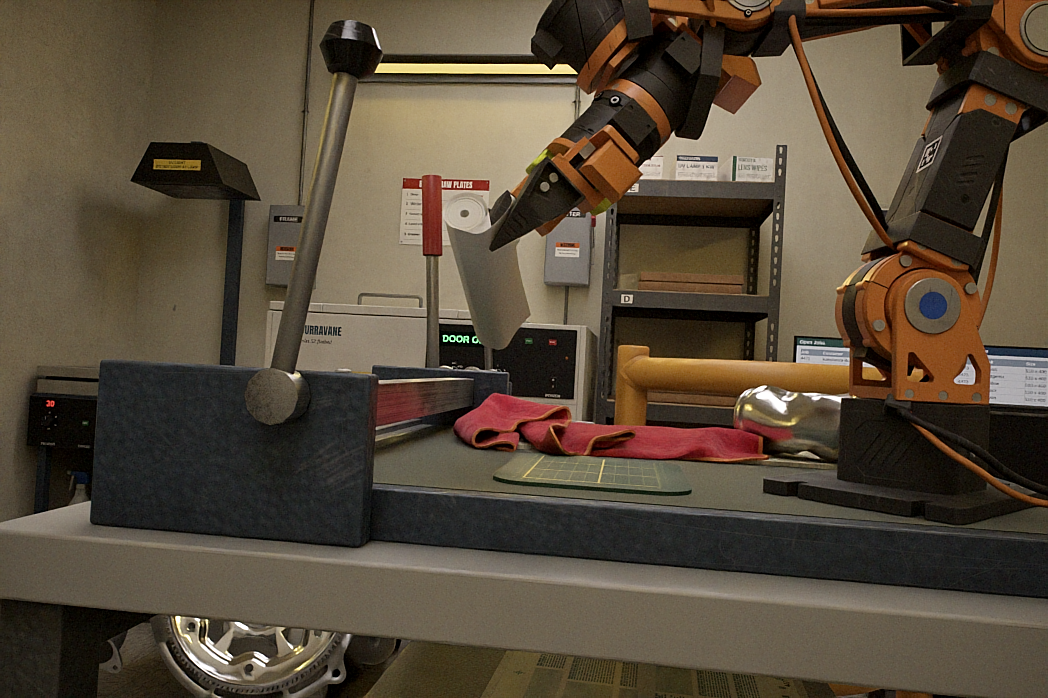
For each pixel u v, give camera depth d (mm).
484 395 995
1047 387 3056
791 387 1786
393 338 2820
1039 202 3345
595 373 3557
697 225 3503
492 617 431
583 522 476
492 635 431
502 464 635
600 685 1270
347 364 2840
